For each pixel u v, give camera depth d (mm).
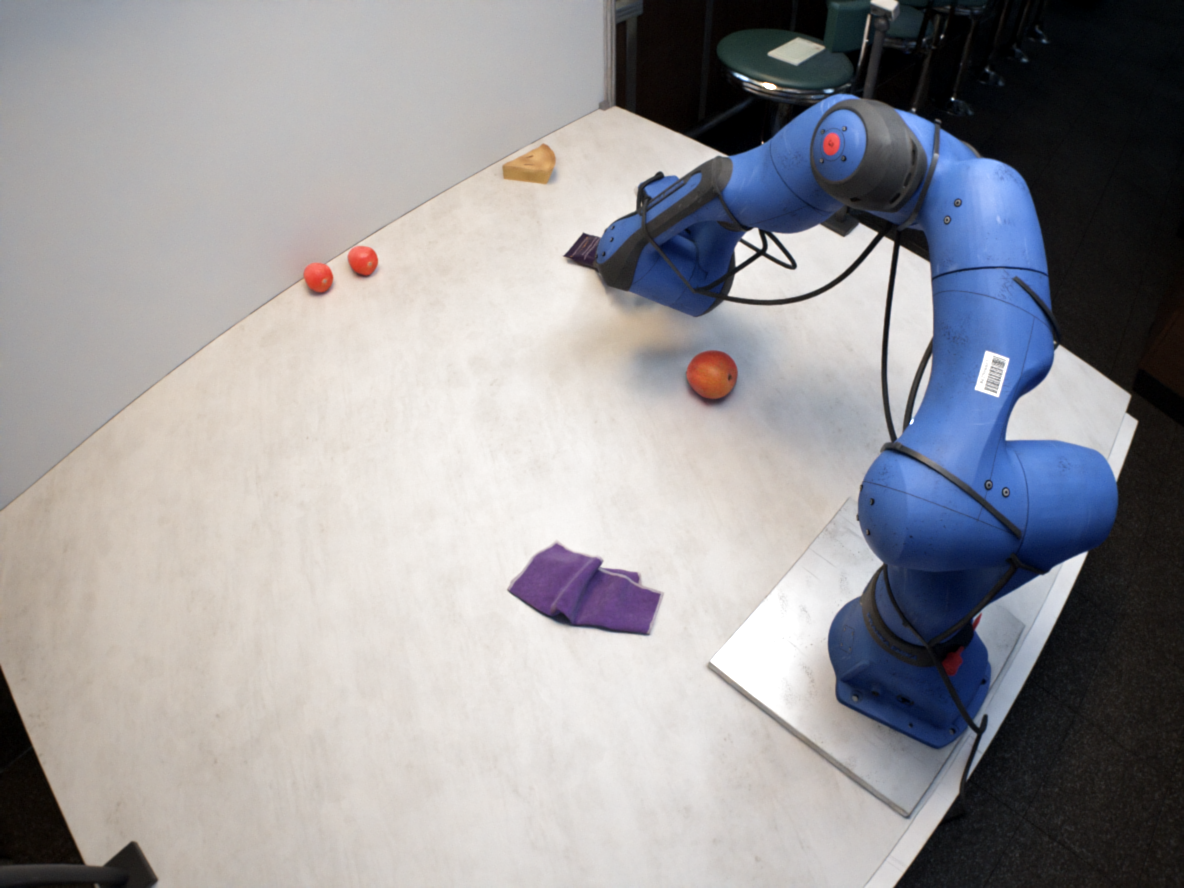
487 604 906
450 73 1255
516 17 1280
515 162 1431
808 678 825
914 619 671
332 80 1077
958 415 540
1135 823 1263
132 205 922
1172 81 3699
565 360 1148
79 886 1203
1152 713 1410
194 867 680
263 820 725
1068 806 1302
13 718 1410
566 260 1291
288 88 1023
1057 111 3242
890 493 546
